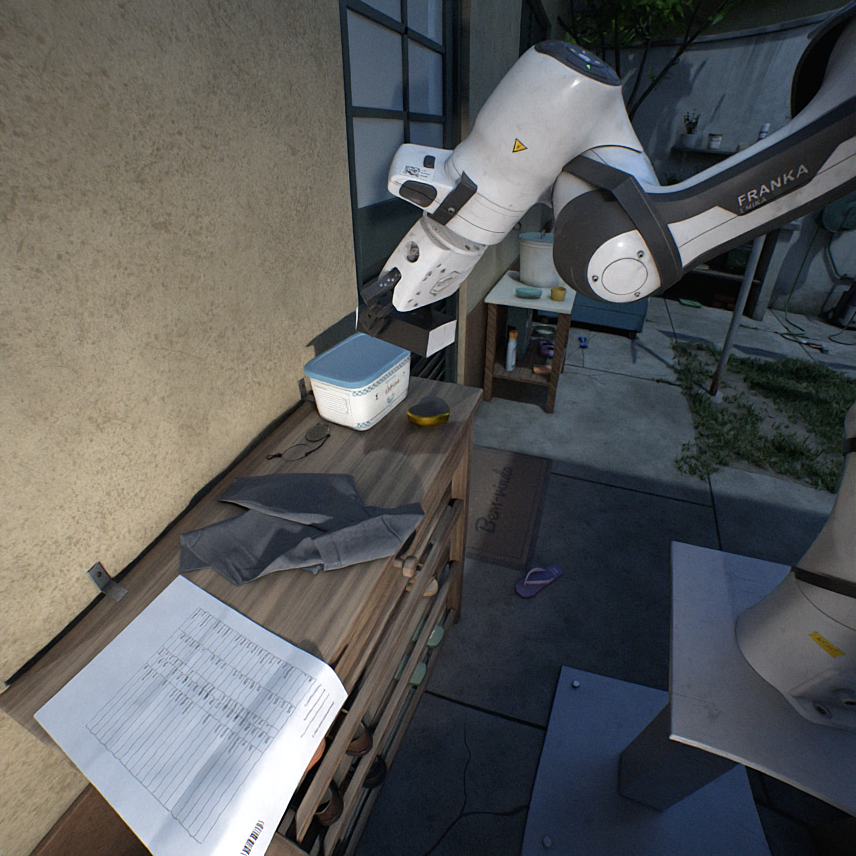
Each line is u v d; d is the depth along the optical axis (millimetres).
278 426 824
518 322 2279
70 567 451
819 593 428
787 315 3578
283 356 797
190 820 305
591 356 2802
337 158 804
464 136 1488
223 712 382
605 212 282
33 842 464
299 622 476
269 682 412
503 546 1553
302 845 612
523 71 282
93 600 485
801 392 2330
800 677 457
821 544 433
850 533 403
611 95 279
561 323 1995
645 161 321
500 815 862
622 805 854
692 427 2102
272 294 730
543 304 1989
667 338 3058
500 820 854
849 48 232
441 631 1191
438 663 1206
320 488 635
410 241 427
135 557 546
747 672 503
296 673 421
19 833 448
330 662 439
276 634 461
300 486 631
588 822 833
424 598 1045
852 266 3273
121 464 508
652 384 2497
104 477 485
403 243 435
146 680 402
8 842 441
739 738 442
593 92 272
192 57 459
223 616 476
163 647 436
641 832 815
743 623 546
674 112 3225
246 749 352
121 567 524
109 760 339
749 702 473
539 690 1119
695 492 1738
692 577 641
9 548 384
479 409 2308
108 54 379
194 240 547
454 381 2031
